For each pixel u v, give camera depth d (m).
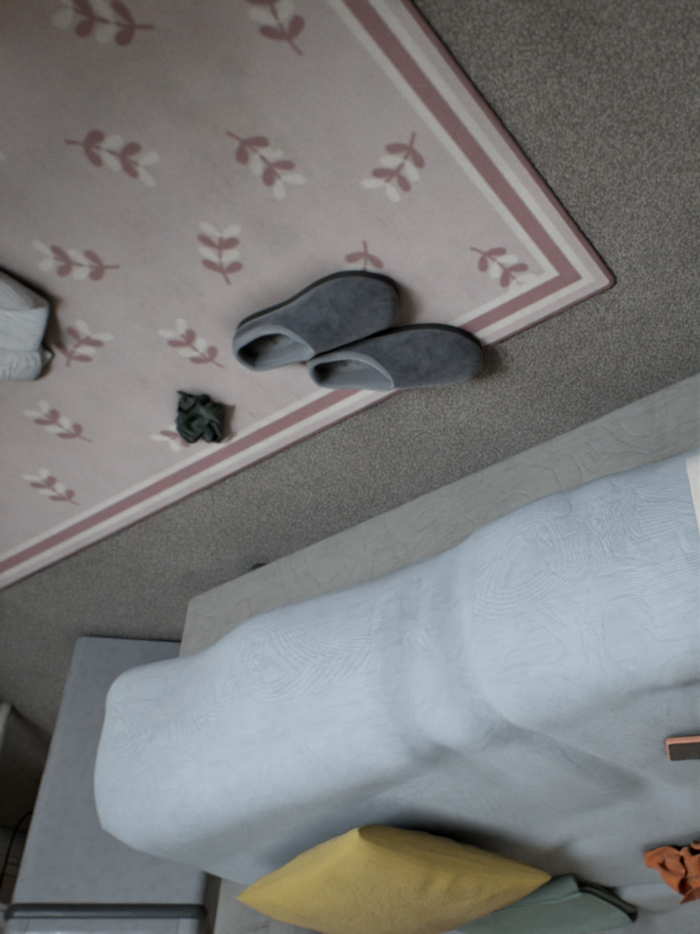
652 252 1.509
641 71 1.274
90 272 1.460
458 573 1.567
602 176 1.395
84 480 1.835
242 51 1.212
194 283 1.489
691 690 1.440
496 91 1.282
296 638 1.661
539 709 1.433
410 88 1.265
